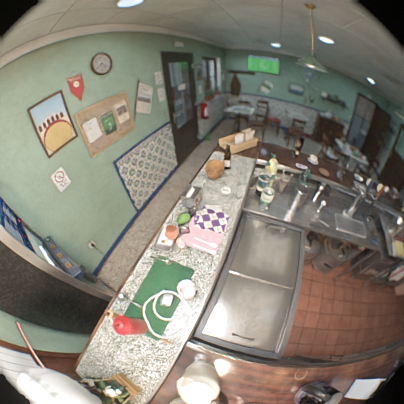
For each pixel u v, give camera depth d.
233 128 4.401
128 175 1.968
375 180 2.648
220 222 0.935
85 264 1.560
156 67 1.639
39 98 0.613
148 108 1.858
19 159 0.653
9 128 0.469
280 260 0.960
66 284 0.688
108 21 0.601
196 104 2.991
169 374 0.415
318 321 1.151
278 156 1.397
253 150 1.477
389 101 1.448
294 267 0.910
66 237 1.271
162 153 2.528
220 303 0.835
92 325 0.901
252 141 1.459
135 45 1.155
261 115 4.081
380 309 0.842
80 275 0.816
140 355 0.470
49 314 0.529
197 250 0.833
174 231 0.841
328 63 2.074
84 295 0.834
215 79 3.723
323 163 1.320
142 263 0.794
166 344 0.516
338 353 0.753
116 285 1.665
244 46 2.911
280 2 0.359
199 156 3.389
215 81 3.772
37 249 0.616
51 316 0.540
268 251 1.016
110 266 1.837
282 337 0.623
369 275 1.096
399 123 1.317
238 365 0.432
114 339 0.511
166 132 2.438
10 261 0.339
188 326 0.575
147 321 0.580
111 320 0.578
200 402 0.206
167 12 0.754
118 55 1.065
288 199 1.281
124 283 0.717
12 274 0.339
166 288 0.698
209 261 0.787
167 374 0.413
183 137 2.992
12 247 0.358
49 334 0.458
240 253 1.029
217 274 0.740
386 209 0.875
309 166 1.283
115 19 0.615
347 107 2.735
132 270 0.767
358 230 0.941
